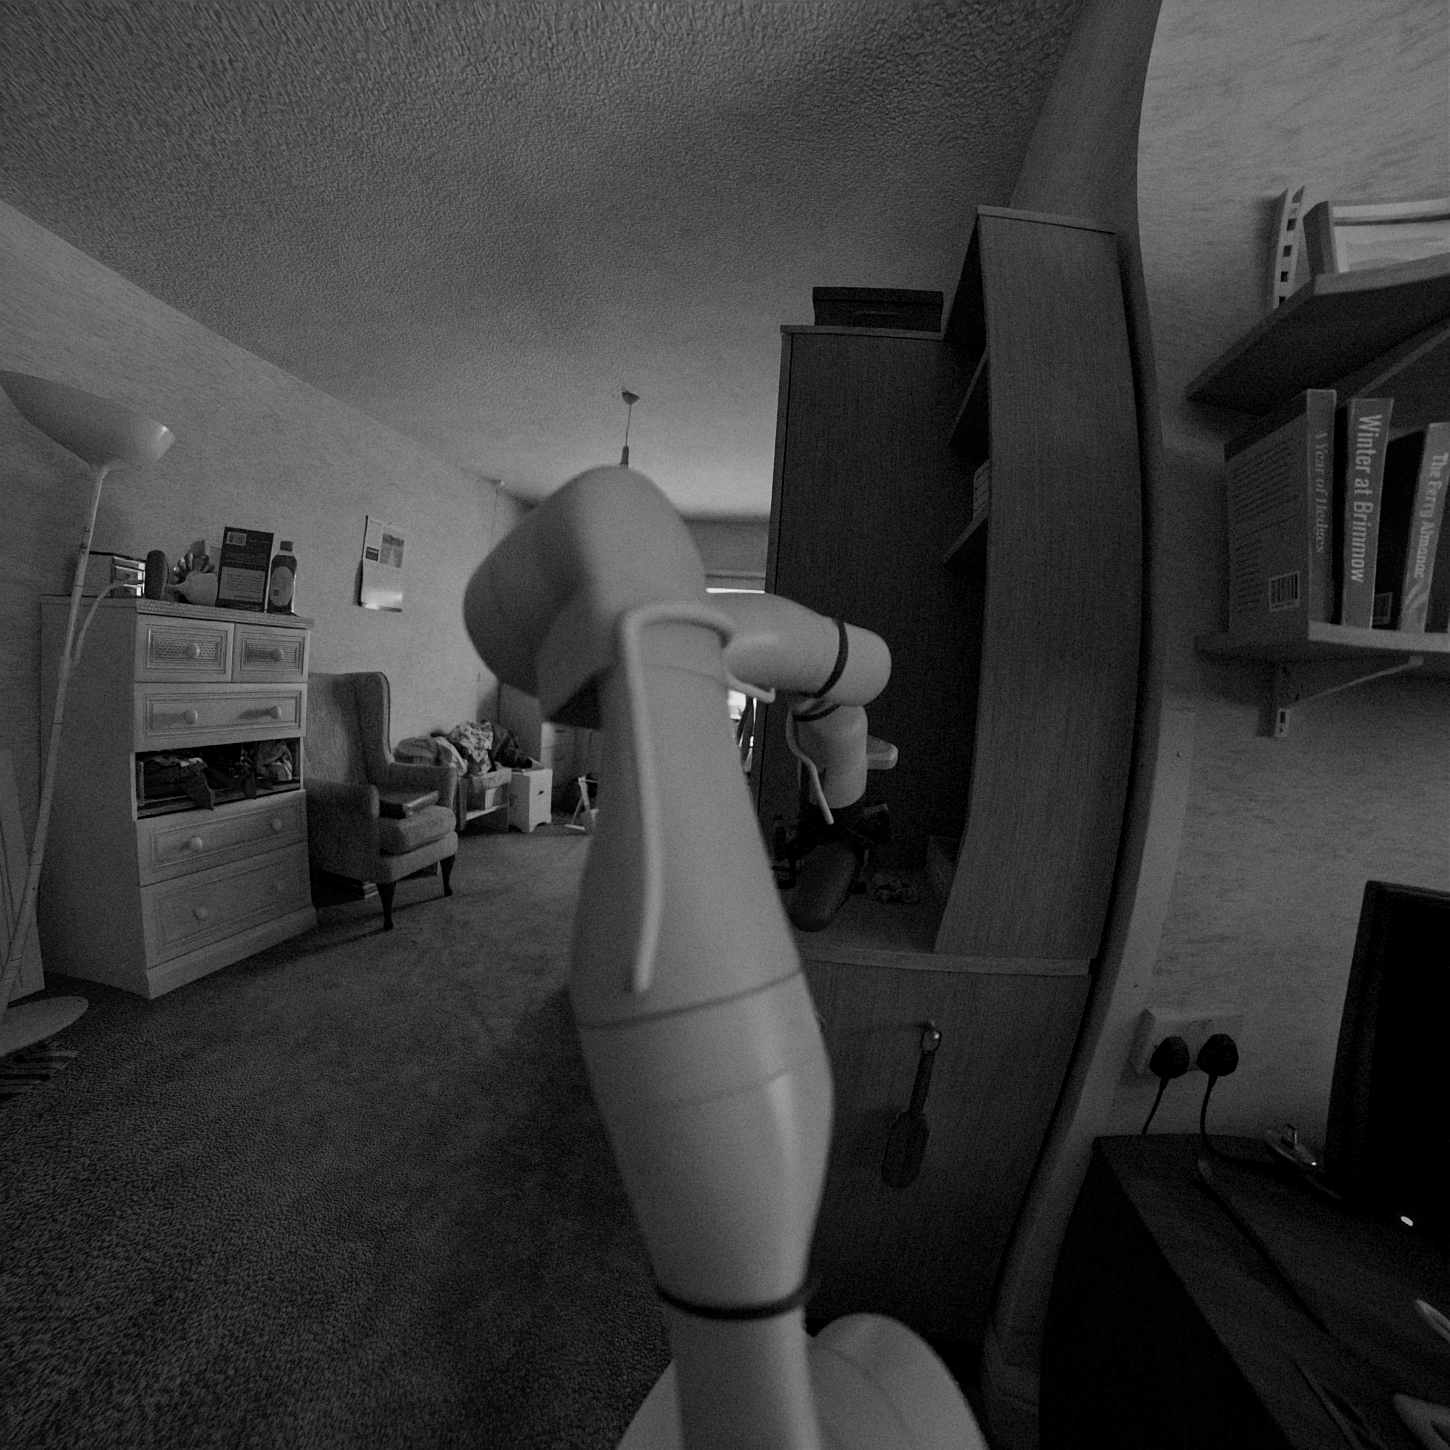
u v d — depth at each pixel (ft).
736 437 10.131
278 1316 2.442
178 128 3.611
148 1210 2.867
